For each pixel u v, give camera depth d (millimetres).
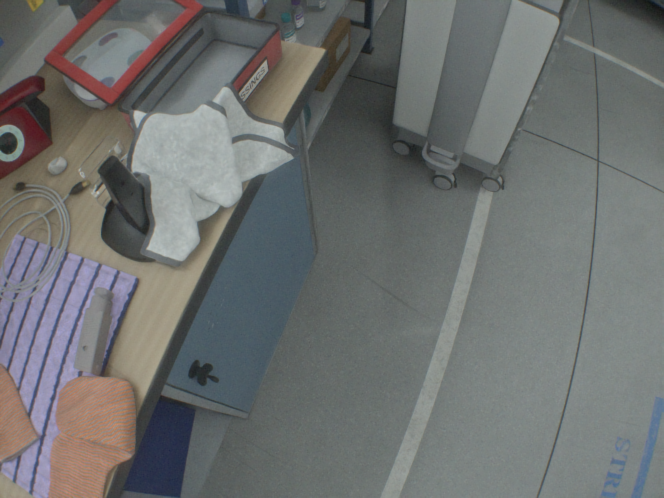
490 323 1352
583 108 1727
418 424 1232
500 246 1459
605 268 1414
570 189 1550
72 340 477
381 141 1641
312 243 1237
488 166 1435
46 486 397
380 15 1796
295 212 978
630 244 1450
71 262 520
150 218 515
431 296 1394
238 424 1241
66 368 462
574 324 1337
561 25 846
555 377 1268
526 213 1509
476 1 808
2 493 389
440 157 1417
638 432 1162
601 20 2044
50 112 643
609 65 1867
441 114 1173
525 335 1331
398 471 1176
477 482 1149
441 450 1197
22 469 403
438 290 1402
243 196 558
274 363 1318
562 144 1639
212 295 678
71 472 402
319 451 1207
